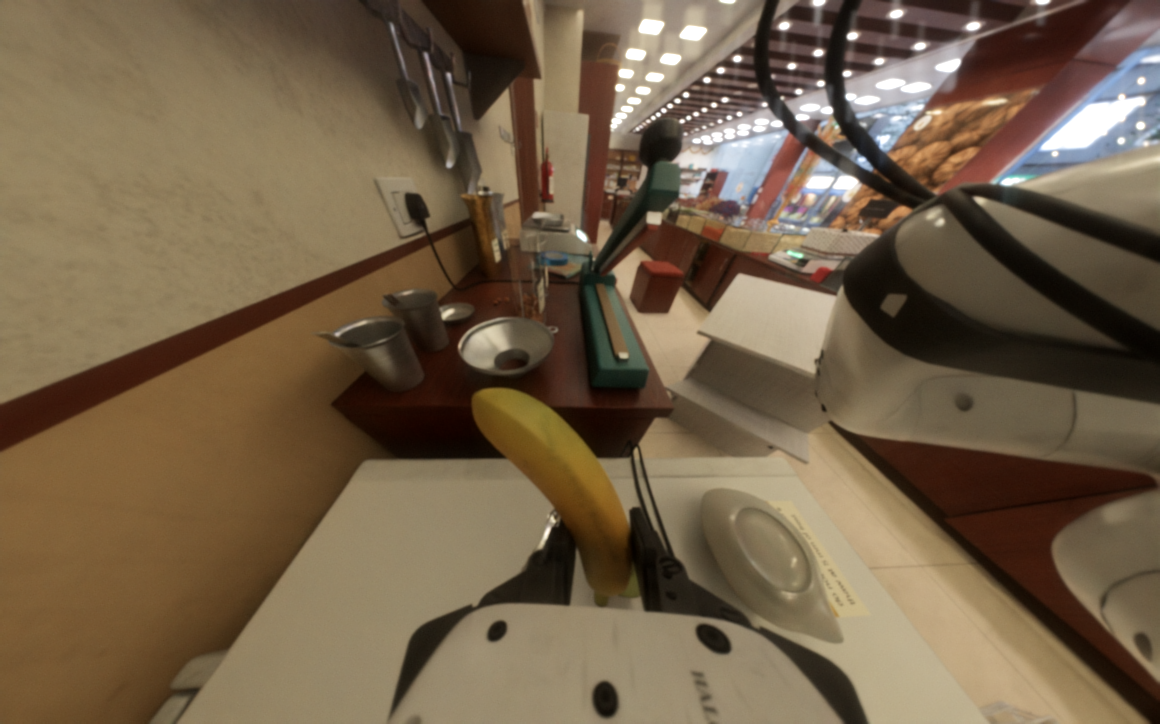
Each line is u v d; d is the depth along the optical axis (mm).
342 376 304
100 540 146
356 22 308
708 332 778
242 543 212
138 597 160
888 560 871
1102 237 52
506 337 370
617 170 8408
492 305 527
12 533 122
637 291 2439
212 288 189
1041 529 743
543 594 78
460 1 430
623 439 386
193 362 180
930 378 97
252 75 209
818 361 173
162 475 168
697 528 254
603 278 528
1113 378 69
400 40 389
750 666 50
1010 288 69
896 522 978
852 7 61
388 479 271
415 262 447
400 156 397
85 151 137
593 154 3148
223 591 201
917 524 978
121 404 151
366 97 327
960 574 852
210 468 191
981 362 79
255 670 165
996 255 64
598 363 310
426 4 446
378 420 316
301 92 247
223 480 198
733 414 920
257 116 213
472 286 606
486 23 487
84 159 137
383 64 355
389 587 202
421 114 402
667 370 1686
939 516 977
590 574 117
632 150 7840
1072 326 65
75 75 134
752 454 1082
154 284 162
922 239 83
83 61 136
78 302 137
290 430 247
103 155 143
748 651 54
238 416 206
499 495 266
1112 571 82
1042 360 71
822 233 1583
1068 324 66
